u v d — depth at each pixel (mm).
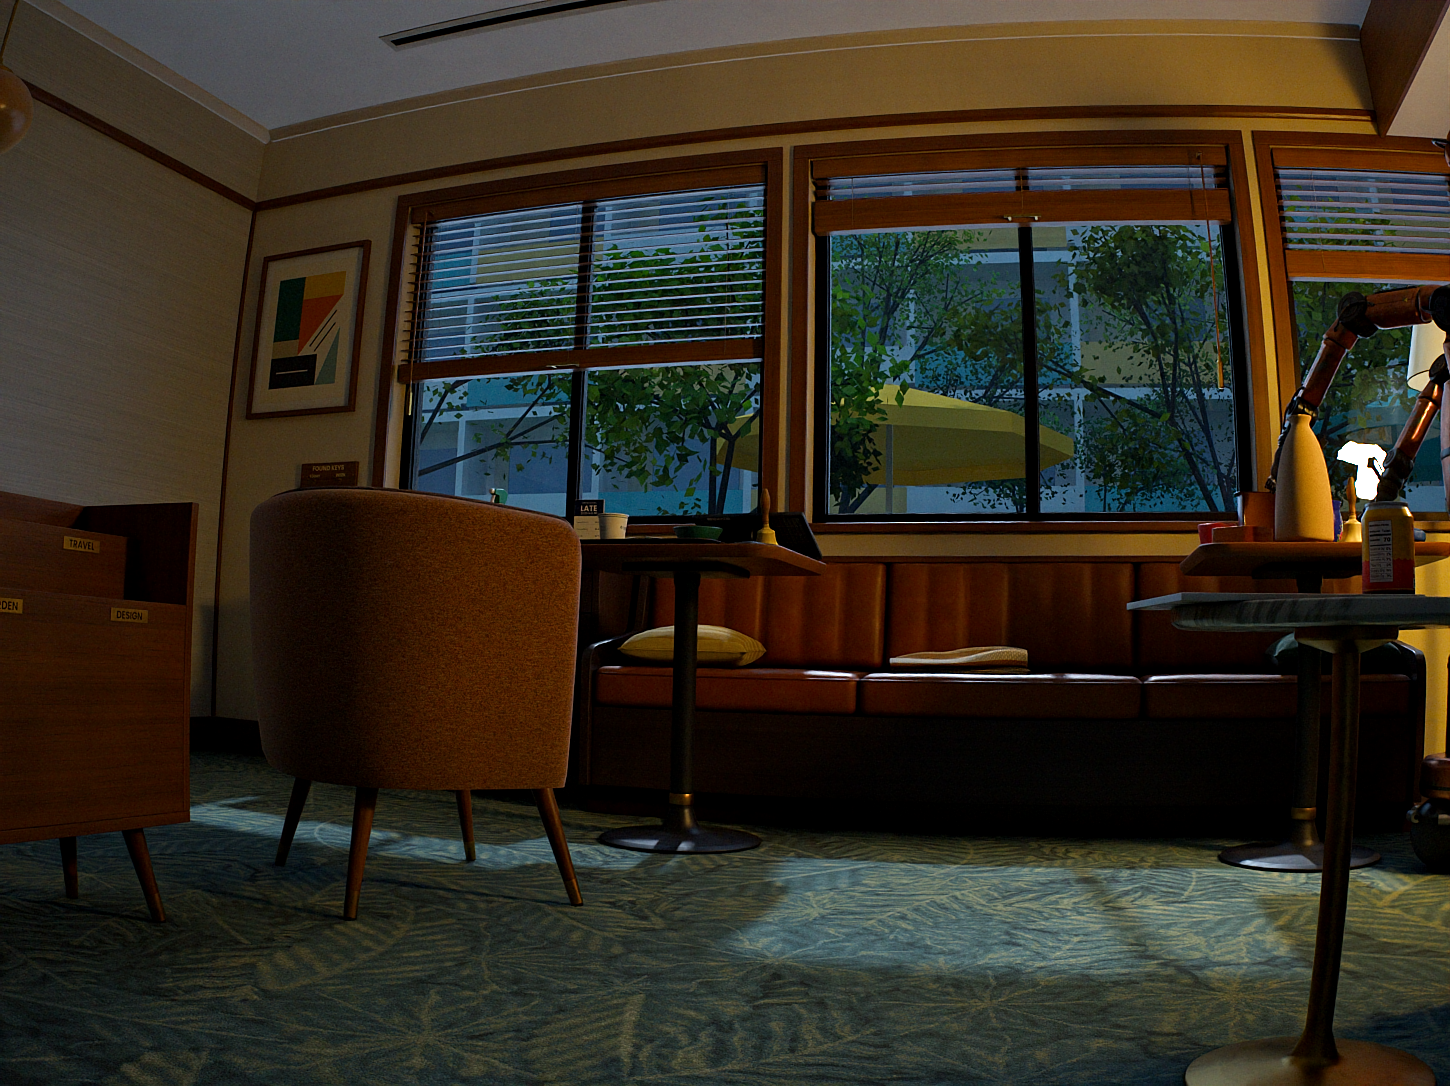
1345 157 3493
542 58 4247
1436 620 938
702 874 2513
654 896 2256
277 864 2289
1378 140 3440
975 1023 1426
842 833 3165
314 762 1933
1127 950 1776
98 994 1280
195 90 4271
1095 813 3046
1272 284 3527
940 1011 1487
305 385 4573
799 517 2952
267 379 4638
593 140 4313
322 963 1588
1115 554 3625
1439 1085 1007
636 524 4213
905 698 3170
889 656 3633
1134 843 2896
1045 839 3018
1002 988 1591
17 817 1392
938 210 3923
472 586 1967
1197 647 3348
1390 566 1165
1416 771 2724
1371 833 2802
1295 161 3548
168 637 1730
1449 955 1518
